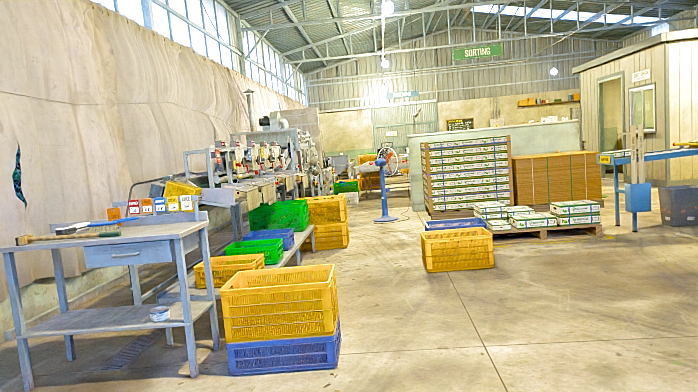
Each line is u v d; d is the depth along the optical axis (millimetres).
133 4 6275
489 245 4399
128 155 5480
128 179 5367
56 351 3377
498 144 7179
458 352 2772
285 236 4336
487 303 3527
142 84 5863
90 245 2677
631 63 9348
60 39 4474
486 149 7197
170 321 2766
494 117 19422
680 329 2850
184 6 7952
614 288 3628
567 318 3134
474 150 7210
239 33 10830
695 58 8234
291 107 15513
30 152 3945
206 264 3059
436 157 7259
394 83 19625
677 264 4095
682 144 5615
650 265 4125
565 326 3012
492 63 19323
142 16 6485
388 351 2868
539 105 19272
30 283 3816
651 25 16852
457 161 7240
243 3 10532
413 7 14970
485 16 17854
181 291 2699
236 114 9617
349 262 5128
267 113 12238
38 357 3302
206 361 2962
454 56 10657
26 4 4122
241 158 4505
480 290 3833
